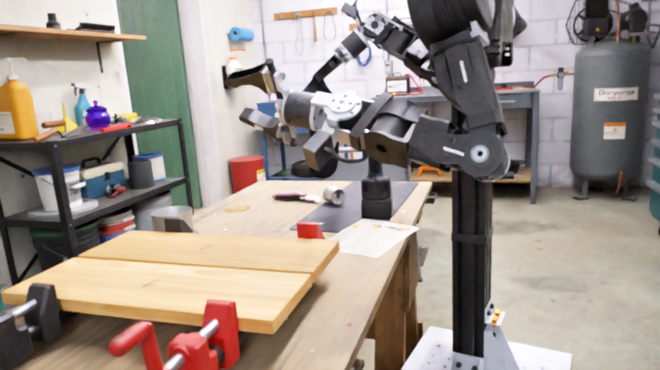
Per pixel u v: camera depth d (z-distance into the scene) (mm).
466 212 870
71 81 2700
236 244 859
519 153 4332
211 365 534
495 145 606
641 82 3502
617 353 1831
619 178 3598
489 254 906
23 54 2415
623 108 3525
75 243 2211
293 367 606
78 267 796
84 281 737
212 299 591
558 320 2092
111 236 2621
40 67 2509
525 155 4321
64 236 2188
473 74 632
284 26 4694
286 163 5029
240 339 608
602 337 1942
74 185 2345
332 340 662
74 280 743
